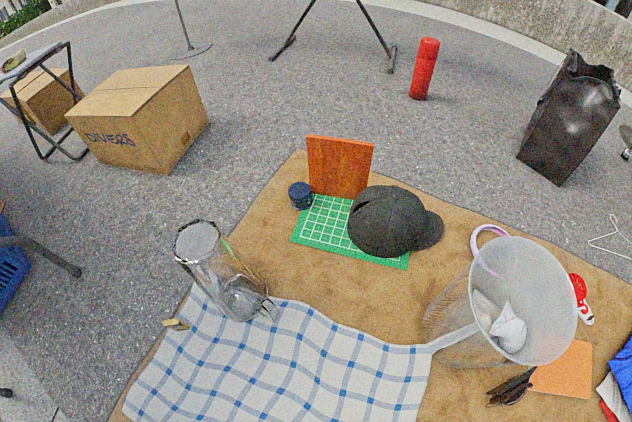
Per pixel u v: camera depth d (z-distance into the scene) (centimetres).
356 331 54.3
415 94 101.3
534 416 40.9
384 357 51.1
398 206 56.5
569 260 61.4
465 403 44.7
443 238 66.6
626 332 47.4
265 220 70.2
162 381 47.3
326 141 57.5
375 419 44.1
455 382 47.4
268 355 51.6
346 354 51.7
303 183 70.1
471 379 47.4
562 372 44.3
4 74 55.0
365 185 67.0
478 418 42.6
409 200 57.6
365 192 60.2
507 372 47.3
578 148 63.6
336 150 59.2
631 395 32.4
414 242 60.9
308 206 71.5
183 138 84.1
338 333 54.2
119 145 72.6
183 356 50.6
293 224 69.5
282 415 44.9
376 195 57.9
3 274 53.5
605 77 64.4
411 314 56.1
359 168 62.4
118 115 60.4
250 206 72.6
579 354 45.8
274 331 54.5
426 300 57.7
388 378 48.7
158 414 43.2
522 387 40.0
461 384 47.0
